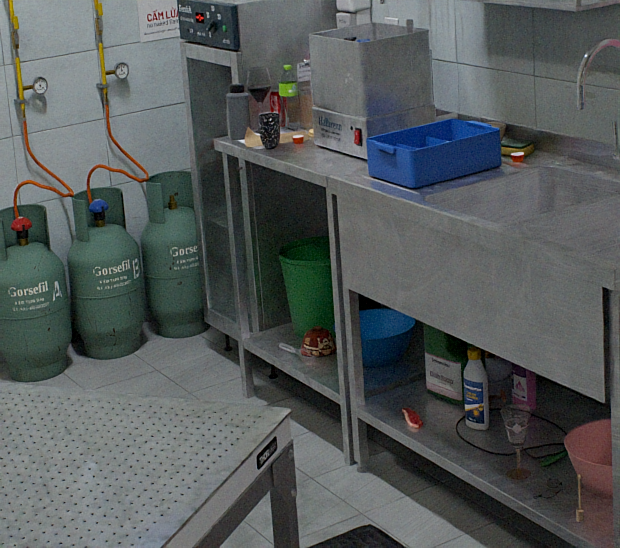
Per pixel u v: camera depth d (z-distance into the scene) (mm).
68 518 2344
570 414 4125
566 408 4169
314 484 4332
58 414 2781
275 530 2732
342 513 4133
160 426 2678
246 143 4723
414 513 4093
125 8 5674
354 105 4332
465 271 3643
